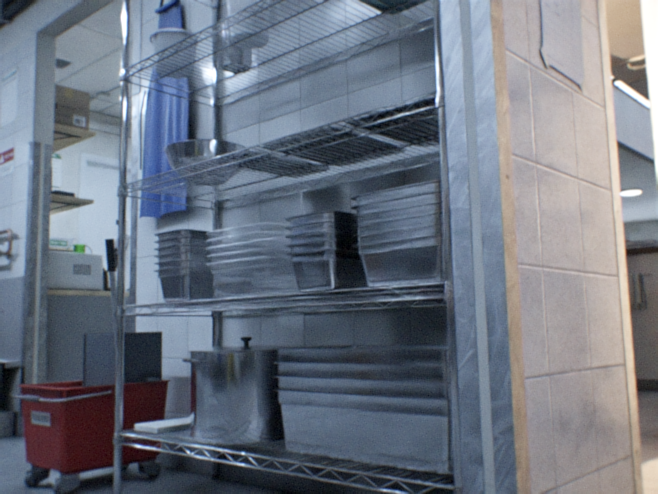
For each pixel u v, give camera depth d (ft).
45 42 11.985
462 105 4.110
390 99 6.386
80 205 12.911
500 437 3.765
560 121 4.647
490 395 3.827
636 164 30.641
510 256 3.895
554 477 4.027
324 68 7.013
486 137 3.980
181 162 6.740
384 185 6.350
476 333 3.923
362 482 6.216
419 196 4.665
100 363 7.738
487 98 3.996
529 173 4.205
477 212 3.985
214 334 7.742
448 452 4.405
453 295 4.225
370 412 4.815
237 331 7.606
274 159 6.035
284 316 7.115
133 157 9.391
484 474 3.818
